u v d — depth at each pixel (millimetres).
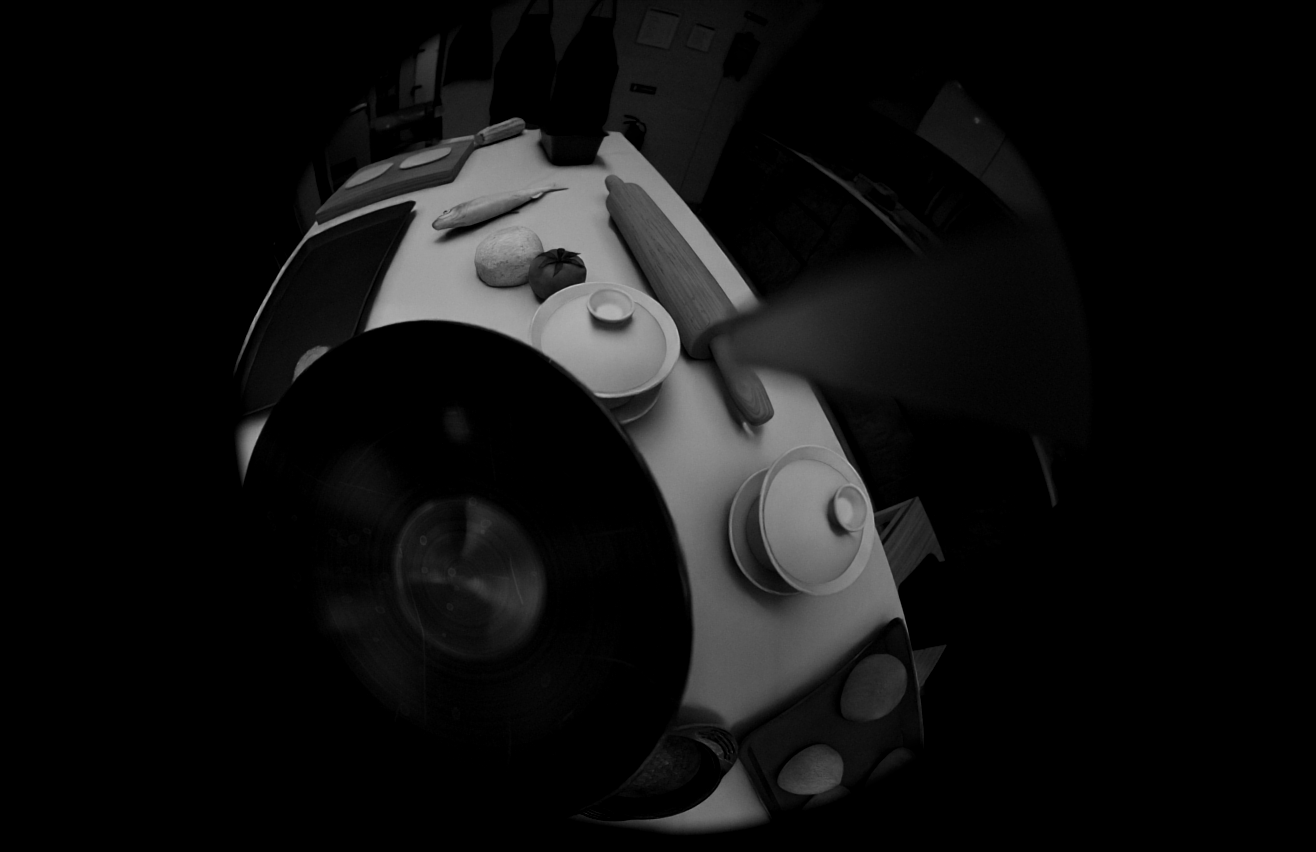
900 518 480
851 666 157
